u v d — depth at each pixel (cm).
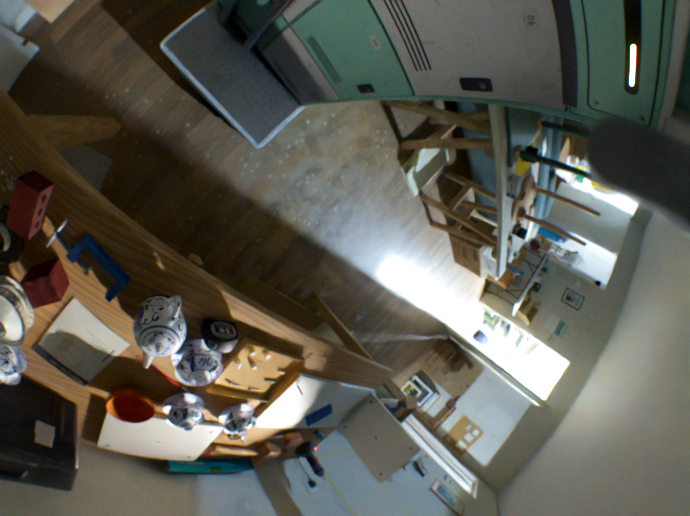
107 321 28.5
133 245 28.4
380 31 33.1
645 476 38.4
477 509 161.6
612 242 338.1
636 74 8.8
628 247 319.3
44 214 15.5
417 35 29.6
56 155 15.0
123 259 27.9
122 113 55.7
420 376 404.3
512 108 72.5
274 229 123.4
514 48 21.3
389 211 170.6
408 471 172.9
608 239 345.3
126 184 69.0
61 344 21.5
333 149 122.4
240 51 62.5
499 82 27.7
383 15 29.4
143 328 27.7
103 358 29.0
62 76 28.0
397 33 31.5
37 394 15.0
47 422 13.6
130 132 61.5
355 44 39.7
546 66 20.1
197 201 92.5
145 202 77.4
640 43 6.2
